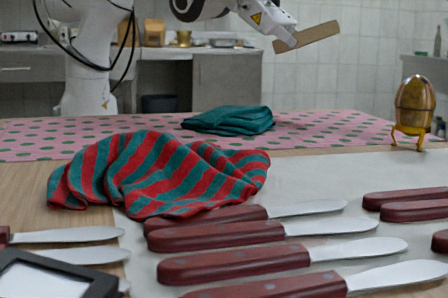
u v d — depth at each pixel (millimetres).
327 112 1042
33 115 3663
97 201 460
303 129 856
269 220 413
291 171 602
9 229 385
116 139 536
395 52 4403
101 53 1191
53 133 780
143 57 3202
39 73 3022
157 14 3744
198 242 378
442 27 4030
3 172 568
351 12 4188
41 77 3031
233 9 996
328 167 623
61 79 3069
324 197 510
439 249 378
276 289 302
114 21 1158
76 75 1184
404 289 326
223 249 385
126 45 3184
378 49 4346
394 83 4476
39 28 3526
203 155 550
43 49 2971
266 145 729
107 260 350
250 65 3397
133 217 437
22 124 849
